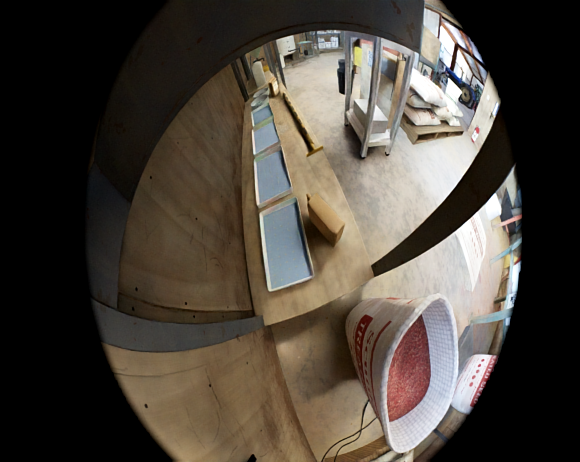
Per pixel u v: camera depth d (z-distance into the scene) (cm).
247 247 59.8
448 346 10.5
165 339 9.1
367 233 73.0
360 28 6.1
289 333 62.9
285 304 48.6
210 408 12.1
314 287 49.0
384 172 84.3
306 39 238.5
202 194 39.3
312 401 46.2
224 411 15.0
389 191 78.7
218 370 21.9
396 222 71.0
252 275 54.8
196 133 37.6
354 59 141.2
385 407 10.0
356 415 36.9
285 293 50.1
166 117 6.4
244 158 83.0
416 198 72.5
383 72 69.3
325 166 66.9
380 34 6.1
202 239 35.1
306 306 47.1
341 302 63.9
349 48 52.3
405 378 17.9
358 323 36.4
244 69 157.5
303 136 78.5
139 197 11.9
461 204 7.6
